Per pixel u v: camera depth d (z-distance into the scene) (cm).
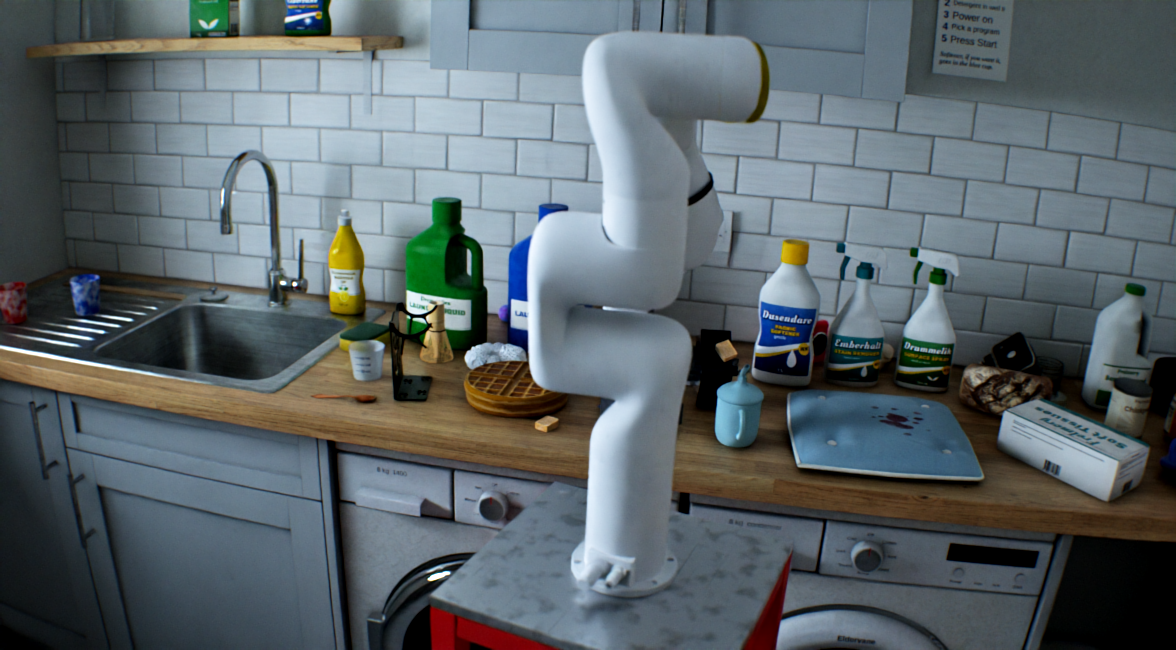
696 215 114.6
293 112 201.0
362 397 158.0
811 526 143.8
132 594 180.7
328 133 200.8
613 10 149.9
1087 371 169.9
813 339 181.8
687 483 139.9
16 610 193.5
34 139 208.3
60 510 177.3
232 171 178.6
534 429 150.2
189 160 210.1
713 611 102.0
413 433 147.3
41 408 167.5
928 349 170.1
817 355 183.8
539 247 93.8
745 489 138.2
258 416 152.9
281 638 174.2
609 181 90.1
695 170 113.0
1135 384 151.7
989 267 179.9
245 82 201.1
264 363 203.5
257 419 153.1
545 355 98.1
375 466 157.2
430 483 155.9
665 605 102.8
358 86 196.0
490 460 145.8
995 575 139.8
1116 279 174.7
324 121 200.2
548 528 117.8
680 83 88.4
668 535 117.4
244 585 172.0
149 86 206.5
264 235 211.8
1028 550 137.3
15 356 166.1
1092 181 170.1
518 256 177.9
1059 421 142.8
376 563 164.2
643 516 102.6
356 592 167.4
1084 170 169.9
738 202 187.0
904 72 142.4
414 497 156.7
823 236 185.4
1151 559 190.9
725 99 88.6
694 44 88.5
